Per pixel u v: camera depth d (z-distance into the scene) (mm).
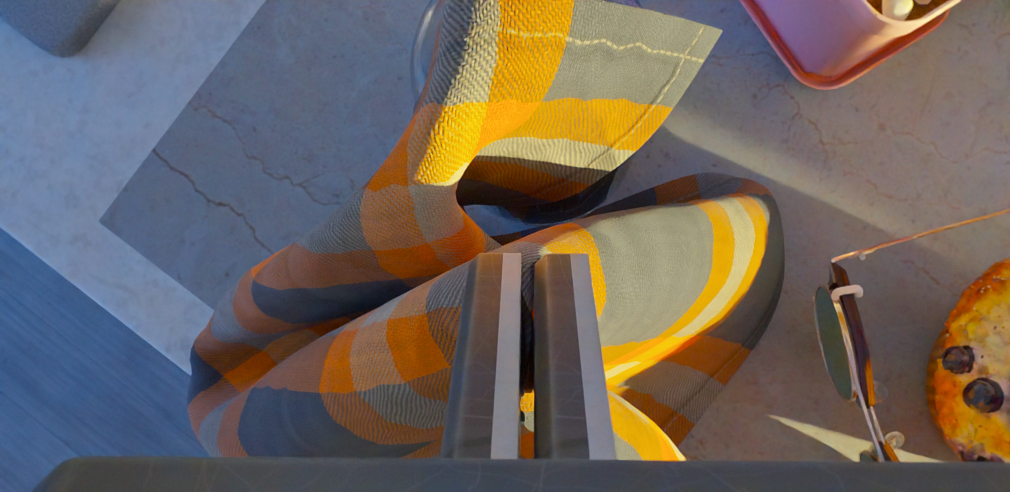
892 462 76
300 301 233
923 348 307
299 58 335
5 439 1262
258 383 251
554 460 76
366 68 333
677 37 196
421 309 165
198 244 329
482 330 115
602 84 190
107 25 343
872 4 244
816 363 309
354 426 211
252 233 329
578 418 97
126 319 329
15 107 342
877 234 312
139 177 334
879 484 74
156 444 1246
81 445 1253
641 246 173
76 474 75
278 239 328
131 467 76
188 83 338
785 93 320
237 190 331
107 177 336
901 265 311
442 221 178
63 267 333
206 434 271
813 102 319
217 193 331
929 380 293
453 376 108
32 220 336
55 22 335
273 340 291
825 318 291
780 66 322
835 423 306
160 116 337
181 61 339
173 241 330
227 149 333
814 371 309
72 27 334
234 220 330
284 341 293
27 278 1287
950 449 302
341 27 335
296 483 74
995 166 312
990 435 241
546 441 95
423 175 166
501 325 116
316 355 216
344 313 270
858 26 253
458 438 94
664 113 216
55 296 1281
